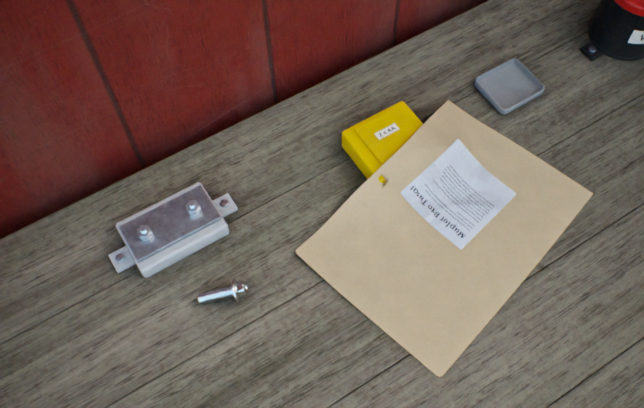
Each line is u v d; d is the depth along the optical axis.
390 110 0.821
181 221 0.749
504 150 0.833
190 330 0.717
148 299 0.733
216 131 0.871
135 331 0.716
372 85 0.880
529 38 0.924
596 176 0.819
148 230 0.733
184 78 0.764
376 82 0.882
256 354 0.706
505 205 0.796
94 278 0.744
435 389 0.692
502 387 0.694
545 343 0.717
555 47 0.917
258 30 0.772
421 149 0.790
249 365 0.700
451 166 0.805
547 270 0.758
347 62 0.917
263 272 0.751
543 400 0.688
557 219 0.789
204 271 0.750
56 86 0.671
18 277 0.743
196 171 0.812
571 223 0.787
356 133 0.808
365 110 0.860
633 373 0.703
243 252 0.762
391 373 0.699
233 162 0.819
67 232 0.770
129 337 0.712
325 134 0.842
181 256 0.748
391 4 0.874
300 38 0.824
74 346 0.707
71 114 0.710
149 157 0.836
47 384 0.687
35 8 0.593
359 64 0.897
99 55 0.672
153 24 0.680
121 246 0.763
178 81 0.762
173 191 0.798
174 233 0.741
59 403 0.678
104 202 0.790
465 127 0.840
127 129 0.775
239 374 0.696
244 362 0.702
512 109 0.858
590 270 0.759
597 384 0.697
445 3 0.941
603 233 0.781
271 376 0.695
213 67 0.777
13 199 0.759
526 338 0.719
